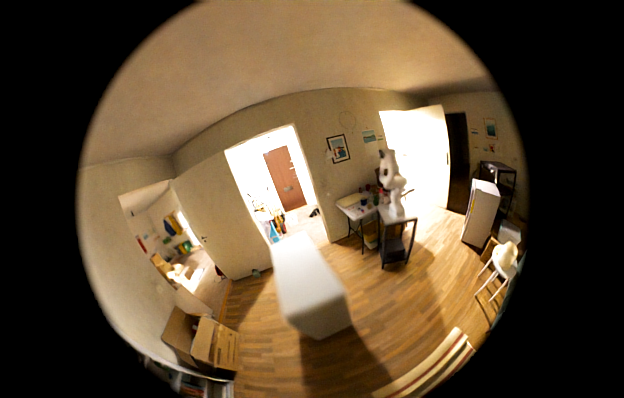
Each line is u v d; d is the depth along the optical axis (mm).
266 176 3604
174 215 3285
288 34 339
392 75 925
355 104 1539
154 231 3033
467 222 756
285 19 194
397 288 1004
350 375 339
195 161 1397
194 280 1991
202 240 1562
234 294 1603
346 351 602
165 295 564
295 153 3545
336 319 644
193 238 3712
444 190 1490
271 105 1382
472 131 779
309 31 328
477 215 582
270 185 3695
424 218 1708
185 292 952
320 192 1898
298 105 1443
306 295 619
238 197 1624
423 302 670
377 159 1894
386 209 1272
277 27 254
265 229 2167
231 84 720
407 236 1599
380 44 383
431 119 1195
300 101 1426
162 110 435
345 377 332
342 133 1670
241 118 1365
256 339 871
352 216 1458
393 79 1038
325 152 1723
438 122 1086
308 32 338
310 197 4048
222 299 1508
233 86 763
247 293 1602
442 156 1315
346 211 1610
